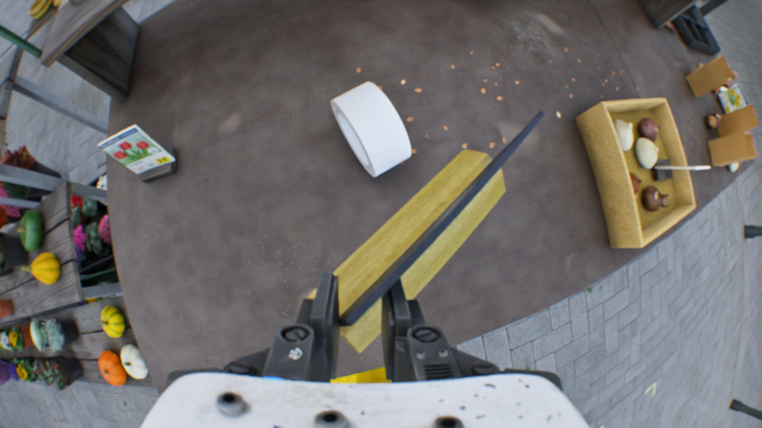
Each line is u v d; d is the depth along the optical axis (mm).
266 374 74
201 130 425
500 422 50
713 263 1338
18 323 595
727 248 1372
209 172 422
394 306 109
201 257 413
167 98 424
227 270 415
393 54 451
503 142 452
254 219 422
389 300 116
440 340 94
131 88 420
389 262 176
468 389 63
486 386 63
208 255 414
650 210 406
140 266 403
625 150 402
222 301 411
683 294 1289
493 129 452
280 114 434
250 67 436
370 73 446
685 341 1274
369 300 106
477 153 219
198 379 59
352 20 452
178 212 414
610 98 477
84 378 630
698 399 1268
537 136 457
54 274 398
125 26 369
